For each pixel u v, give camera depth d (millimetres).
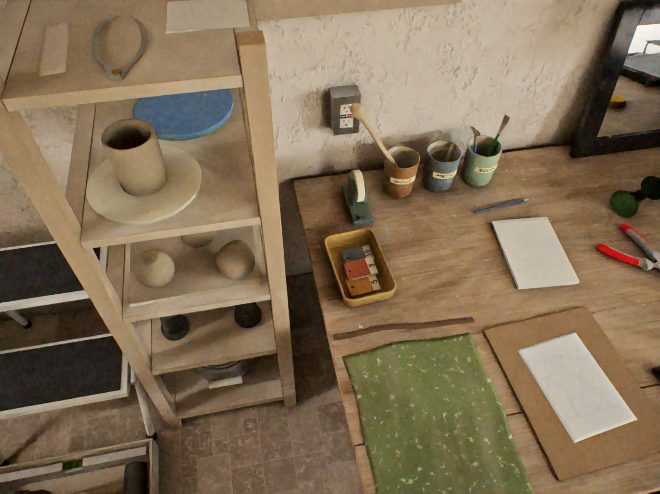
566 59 1384
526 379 1111
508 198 1454
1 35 753
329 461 1470
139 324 1327
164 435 1510
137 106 1082
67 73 696
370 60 1269
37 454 1473
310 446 1496
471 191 1469
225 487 1425
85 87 676
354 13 1169
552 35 1318
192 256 1147
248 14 798
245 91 720
